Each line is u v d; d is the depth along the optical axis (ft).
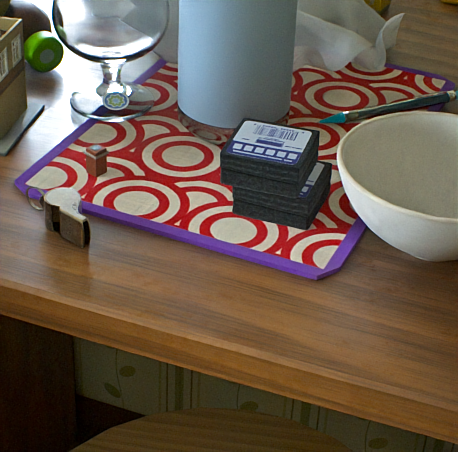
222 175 2.283
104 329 2.096
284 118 2.580
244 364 2.011
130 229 2.297
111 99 2.674
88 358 5.054
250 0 2.343
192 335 2.028
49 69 2.879
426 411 1.913
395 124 2.349
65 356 4.850
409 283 2.177
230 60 2.420
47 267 2.176
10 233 2.268
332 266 2.197
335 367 1.961
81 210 2.277
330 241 2.269
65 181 2.422
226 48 2.406
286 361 1.978
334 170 2.504
